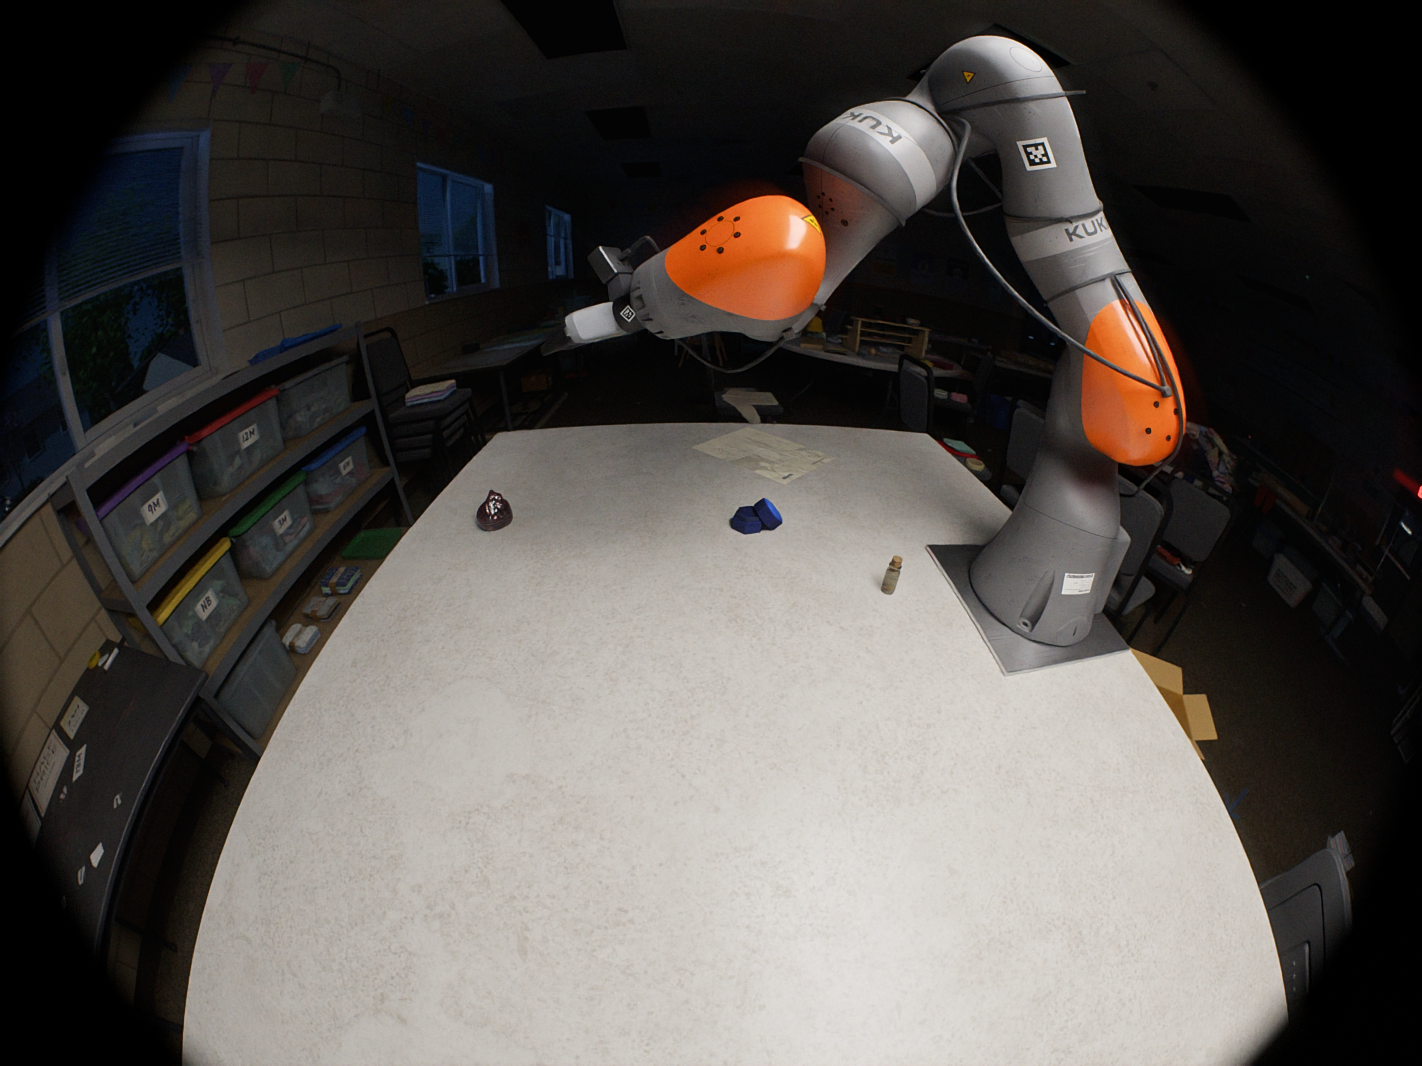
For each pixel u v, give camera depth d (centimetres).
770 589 64.6
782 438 113.3
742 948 27.3
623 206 643.5
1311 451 234.4
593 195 626.4
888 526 79.5
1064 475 48.2
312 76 56.8
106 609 44.5
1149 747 37.3
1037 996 18.7
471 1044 17.1
